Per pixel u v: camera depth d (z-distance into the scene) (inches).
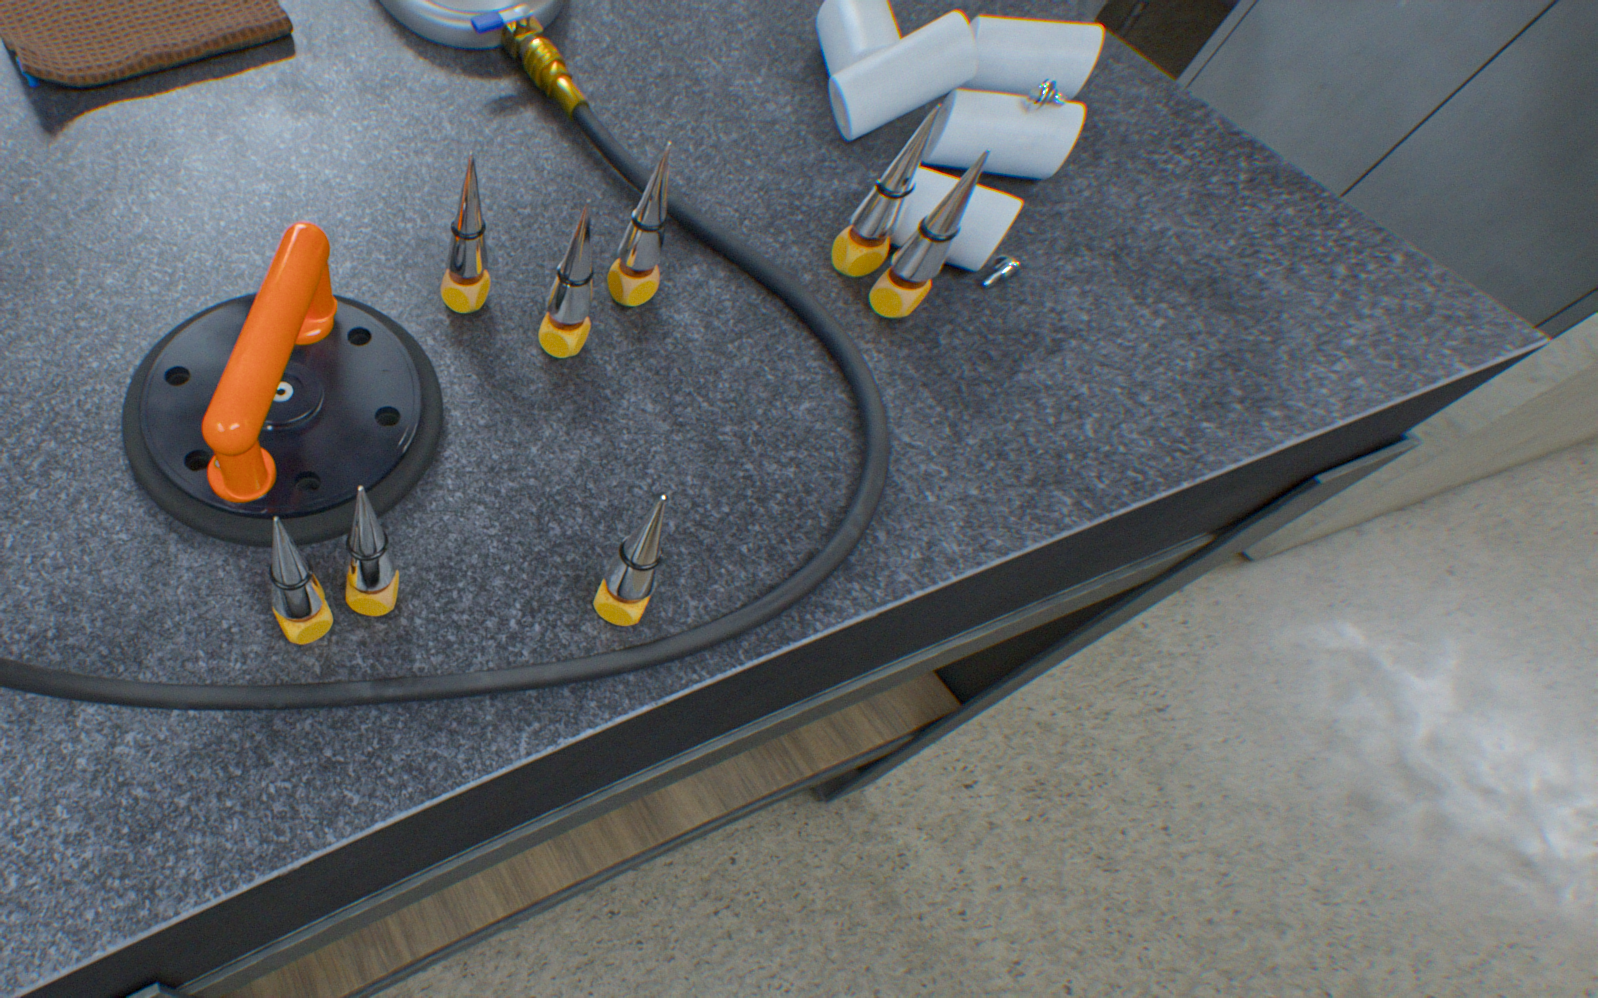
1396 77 67.84
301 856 17.84
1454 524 65.00
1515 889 54.48
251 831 18.07
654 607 20.28
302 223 21.23
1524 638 61.25
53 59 28.14
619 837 42.15
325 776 18.55
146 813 18.26
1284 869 54.79
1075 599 28.35
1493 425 51.39
